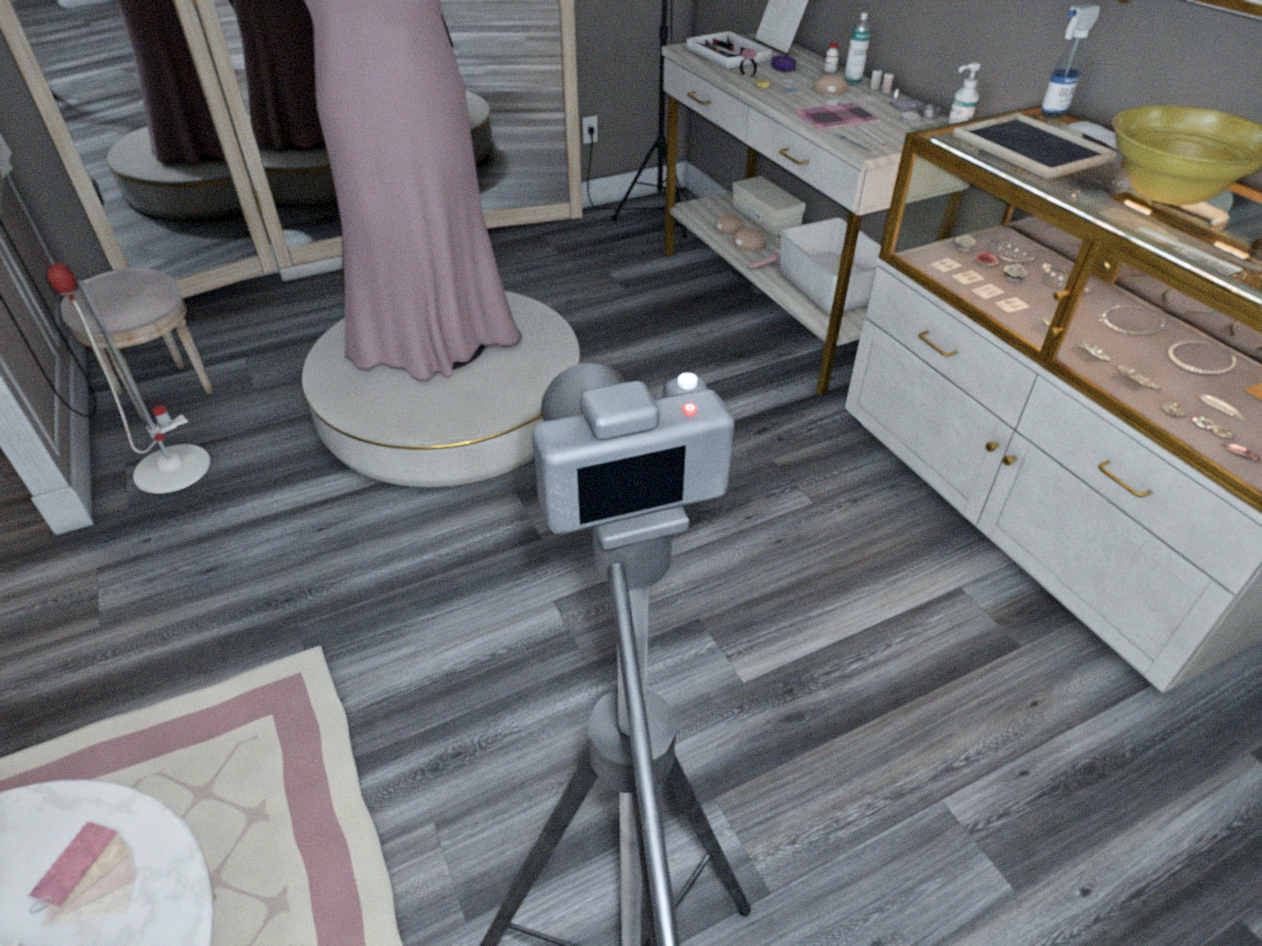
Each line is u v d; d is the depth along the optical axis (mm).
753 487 2594
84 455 2630
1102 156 1965
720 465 540
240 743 1944
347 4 2017
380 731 1973
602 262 3649
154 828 1362
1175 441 1749
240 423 2822
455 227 2462
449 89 2248
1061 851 1770
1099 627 2069
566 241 3793
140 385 2979
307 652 2124
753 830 1800
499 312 2718
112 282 2681
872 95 2748
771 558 2376
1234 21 1853
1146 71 2050
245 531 2452
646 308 3369
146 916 1263
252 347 3158
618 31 3620
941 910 1683
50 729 1979
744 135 2845
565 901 1693
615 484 520
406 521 2483
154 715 1994
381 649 2145
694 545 2413
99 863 1318
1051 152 2007
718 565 2357
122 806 1389
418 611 2235
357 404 2590
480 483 2605
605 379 557
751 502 2544
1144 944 1639
